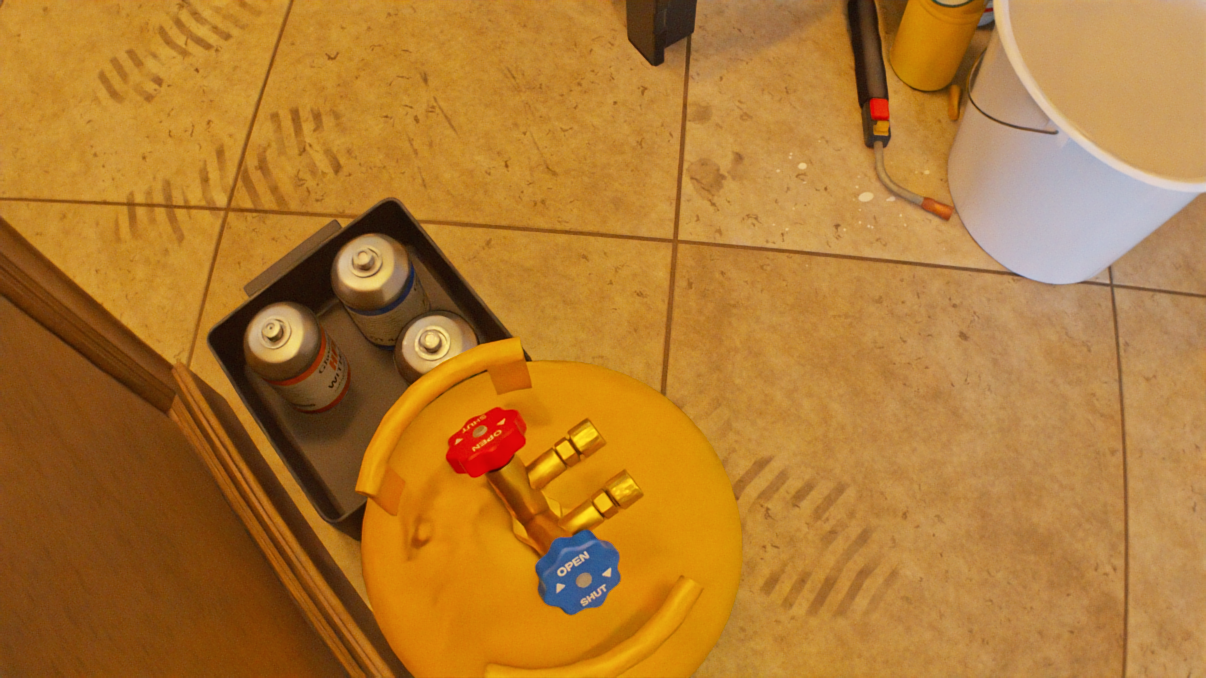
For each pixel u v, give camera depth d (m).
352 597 0.778
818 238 0.932
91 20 1.078
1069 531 0.817
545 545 0.463
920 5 0.888
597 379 0.584
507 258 0.935
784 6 1.037
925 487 0.840
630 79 1.005
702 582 0.533
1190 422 0.848
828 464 0.852
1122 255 0.854
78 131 1.016
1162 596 0.788
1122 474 0.833
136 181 0.986
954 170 0.920
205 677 0.368
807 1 1.039
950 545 0.820
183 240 0.957
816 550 0.825
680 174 0.964
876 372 0.881
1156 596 0.788
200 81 1.030
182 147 0.999
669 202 0.951
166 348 0.914
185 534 0.492
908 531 0.827
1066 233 0.798
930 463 0.848
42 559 0.297
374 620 0.793
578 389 0.574
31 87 1.046
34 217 0.977
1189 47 0.779
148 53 1.051
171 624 0.376
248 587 0.537
